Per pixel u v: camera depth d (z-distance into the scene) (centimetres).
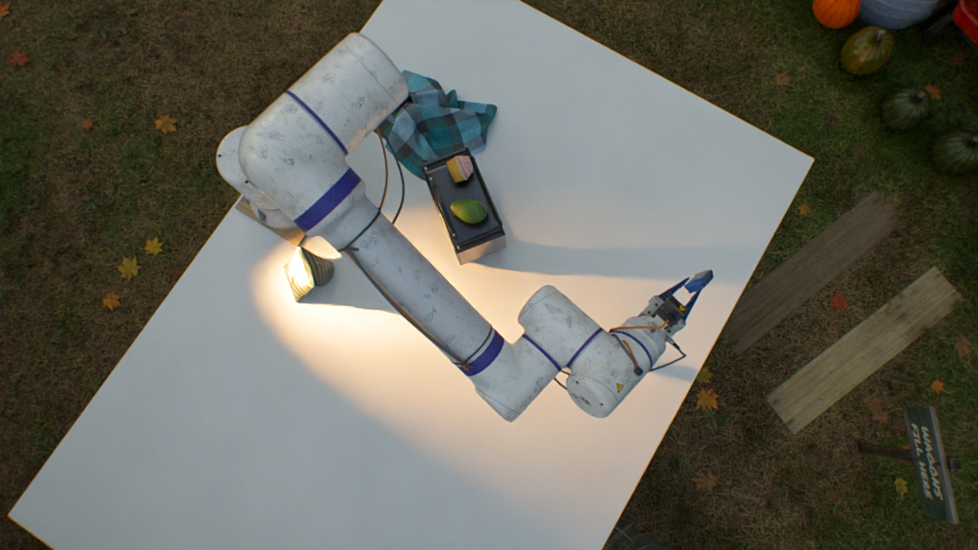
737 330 251.2
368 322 172.8
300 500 163.4
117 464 165.6
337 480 164.3
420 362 170.4
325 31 279.9
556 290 125.0
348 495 163.5
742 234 177.0
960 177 261.6
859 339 250.0
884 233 258.9
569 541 160.7
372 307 173.6
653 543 234.9
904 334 250.3
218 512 162.9
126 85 275.6
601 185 180.3
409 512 162.5
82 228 262.4
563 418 167.0
